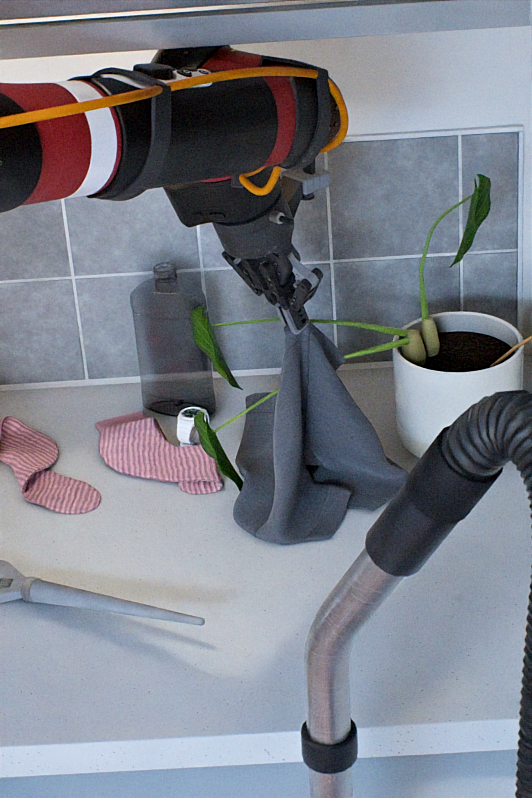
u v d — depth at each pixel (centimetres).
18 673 166.7
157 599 175.4
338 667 120.6
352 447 185.2
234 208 165.7
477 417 101.4
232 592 175.5
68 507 190.0
